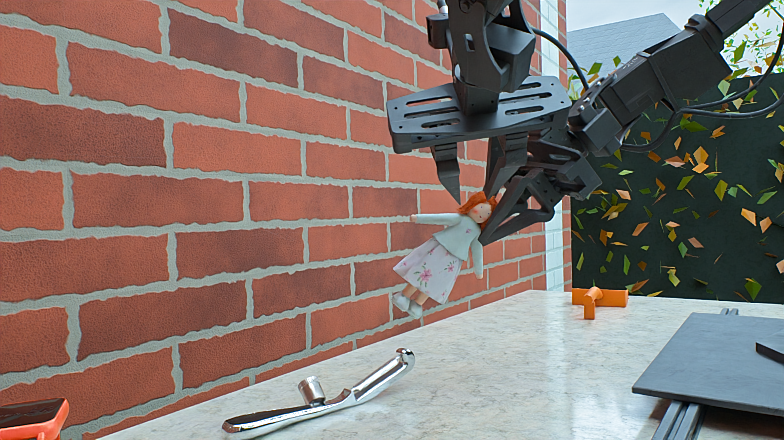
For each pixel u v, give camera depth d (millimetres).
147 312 584
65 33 517
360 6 916
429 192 1108
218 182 665
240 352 690
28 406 303
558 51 1892
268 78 737
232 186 683
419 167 1075
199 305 639
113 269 553
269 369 731
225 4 677
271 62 742
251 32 712
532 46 402
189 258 629
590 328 798
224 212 672
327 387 557
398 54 1015
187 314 625
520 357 651
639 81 560
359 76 911
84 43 531
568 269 1964
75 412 520
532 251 1636
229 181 679
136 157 575
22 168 485
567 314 909
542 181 540
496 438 421
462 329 815
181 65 623
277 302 745
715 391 435
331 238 844
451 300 1184
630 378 559
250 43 710
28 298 487
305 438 431
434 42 485
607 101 574
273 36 745
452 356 664
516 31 402
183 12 626
